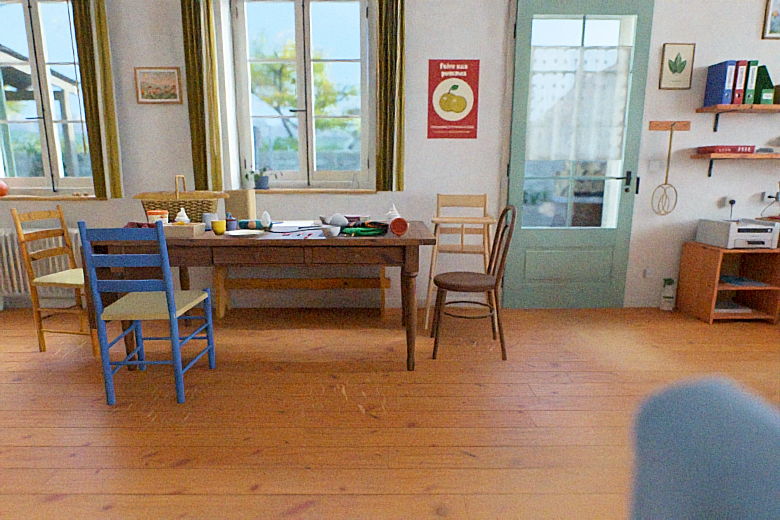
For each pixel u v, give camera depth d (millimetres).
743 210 3600
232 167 3557
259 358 2712
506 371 2535
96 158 3363
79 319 3098
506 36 3345
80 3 3162
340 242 2346
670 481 458
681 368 2569
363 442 1869
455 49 3361
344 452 1802
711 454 425
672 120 3464
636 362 2652
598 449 1819
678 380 2422
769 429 424
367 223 2445
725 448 422
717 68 3280
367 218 3053
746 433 427
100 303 2070
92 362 2650
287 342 2968
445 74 3394
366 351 2819
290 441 1875
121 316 2086
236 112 3652
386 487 1601
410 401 2204
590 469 1696
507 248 2553
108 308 2154
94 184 3421
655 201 3584
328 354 2772
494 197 3573
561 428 1970
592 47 3269
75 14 3171
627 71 3311
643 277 3690
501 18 3321
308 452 1802
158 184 3544
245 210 3000
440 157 3512
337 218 2556
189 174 3530
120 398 2228
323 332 3154
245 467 1709
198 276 3688
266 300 3714
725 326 3270
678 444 460
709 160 3523
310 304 3722
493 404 2175
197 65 3221
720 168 3535
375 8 3305
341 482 1627
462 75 3396
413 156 3510
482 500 1537
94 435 1914
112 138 3335
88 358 2707
